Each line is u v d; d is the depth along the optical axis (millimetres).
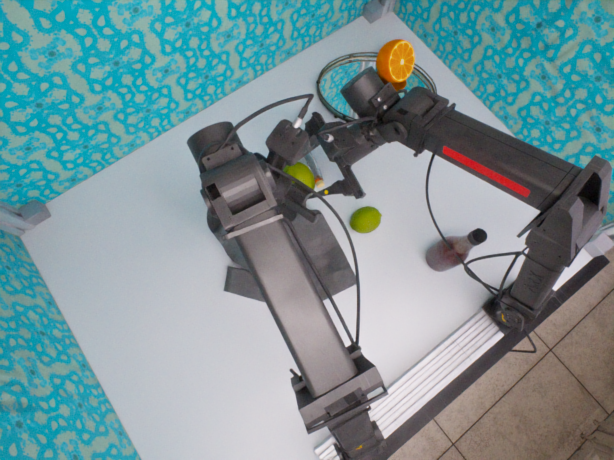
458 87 991
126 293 824
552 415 1519
